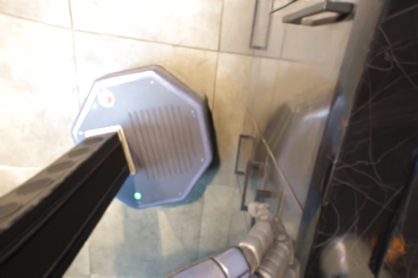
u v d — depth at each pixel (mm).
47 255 484
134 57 1035
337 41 321
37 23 993
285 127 487
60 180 548
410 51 202
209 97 1094
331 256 269
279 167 510
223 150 1180
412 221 245
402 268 263
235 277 132
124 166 863
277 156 521
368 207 249
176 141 895
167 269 1410
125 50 1026
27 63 1039
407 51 202
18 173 1197
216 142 1166
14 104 1092
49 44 1015
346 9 296
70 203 562
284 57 541
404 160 233
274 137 555
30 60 1035
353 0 296
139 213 1285
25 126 1123
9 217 447
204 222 1313
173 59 1040
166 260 1389
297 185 403
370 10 207
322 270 275
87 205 622
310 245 269
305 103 402
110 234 1324
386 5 192
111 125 871
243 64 1052
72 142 1152
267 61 698
